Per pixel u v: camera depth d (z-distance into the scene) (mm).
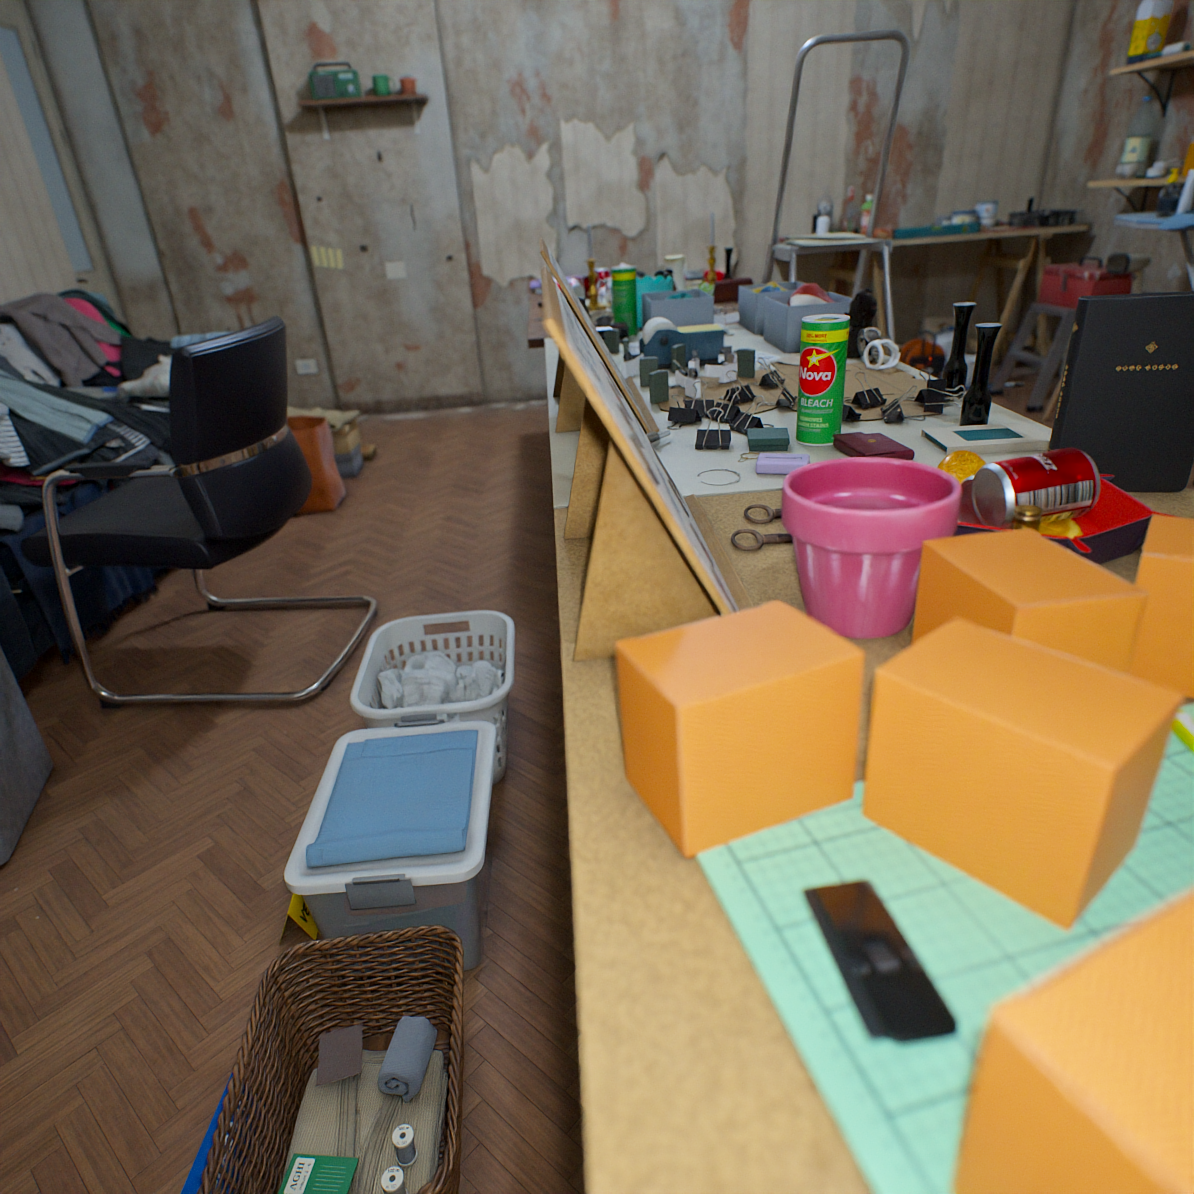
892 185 4607
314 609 2542
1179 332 877
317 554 2955
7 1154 1100
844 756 496
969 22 4288
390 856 1202
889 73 4367
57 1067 1207
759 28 4243
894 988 379
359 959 1155
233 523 1896
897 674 448
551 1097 1115
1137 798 419
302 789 1747
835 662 464
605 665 684
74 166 4331
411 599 2563
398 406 4935
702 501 1028
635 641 506
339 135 4296
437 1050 1157
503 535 3006
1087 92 4230
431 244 4551
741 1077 361
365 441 4371
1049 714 405
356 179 4390
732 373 1630
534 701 1995
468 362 4845
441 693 1714
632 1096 357
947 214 4691
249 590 2705
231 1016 1262
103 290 4503
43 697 2167
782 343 1894
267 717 2008
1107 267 3531
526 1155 1051
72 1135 1116
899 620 687
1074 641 522
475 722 1511
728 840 484
